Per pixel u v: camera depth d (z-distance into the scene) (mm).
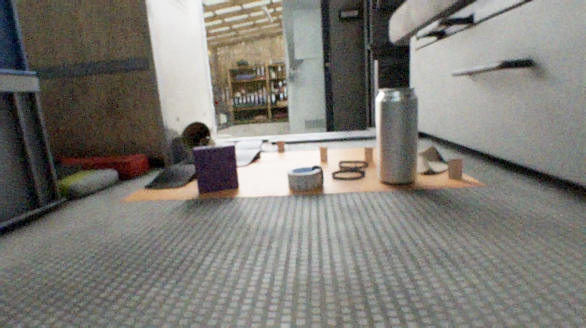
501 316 205
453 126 706
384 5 1206
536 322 197
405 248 306
